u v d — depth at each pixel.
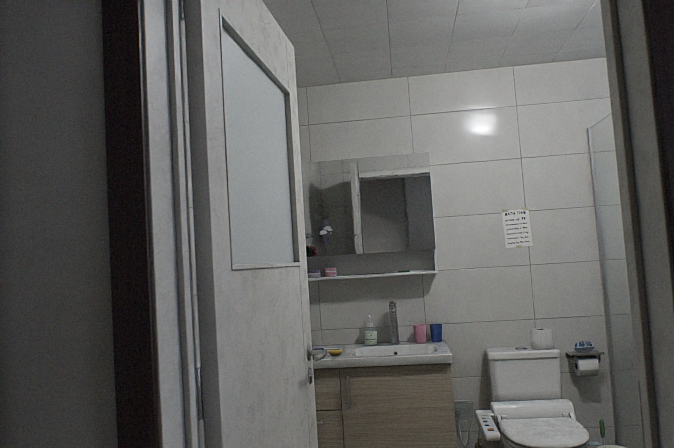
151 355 0.909
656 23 0.840
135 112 0.936
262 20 1.565
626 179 0.934
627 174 0.932
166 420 0.930
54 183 0.964
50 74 0.977
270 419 1.371
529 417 2.729
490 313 3.081
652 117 0.849
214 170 1.129
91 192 0.954
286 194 1.750
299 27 2.452
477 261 3.104
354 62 2.929
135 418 0.906
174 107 1.038
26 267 0.962
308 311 1.856
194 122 1.109
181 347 1.011
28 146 0.974
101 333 0.938
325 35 2.558
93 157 0.958
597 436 2.975
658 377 0.891
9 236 0.969
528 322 3.053
